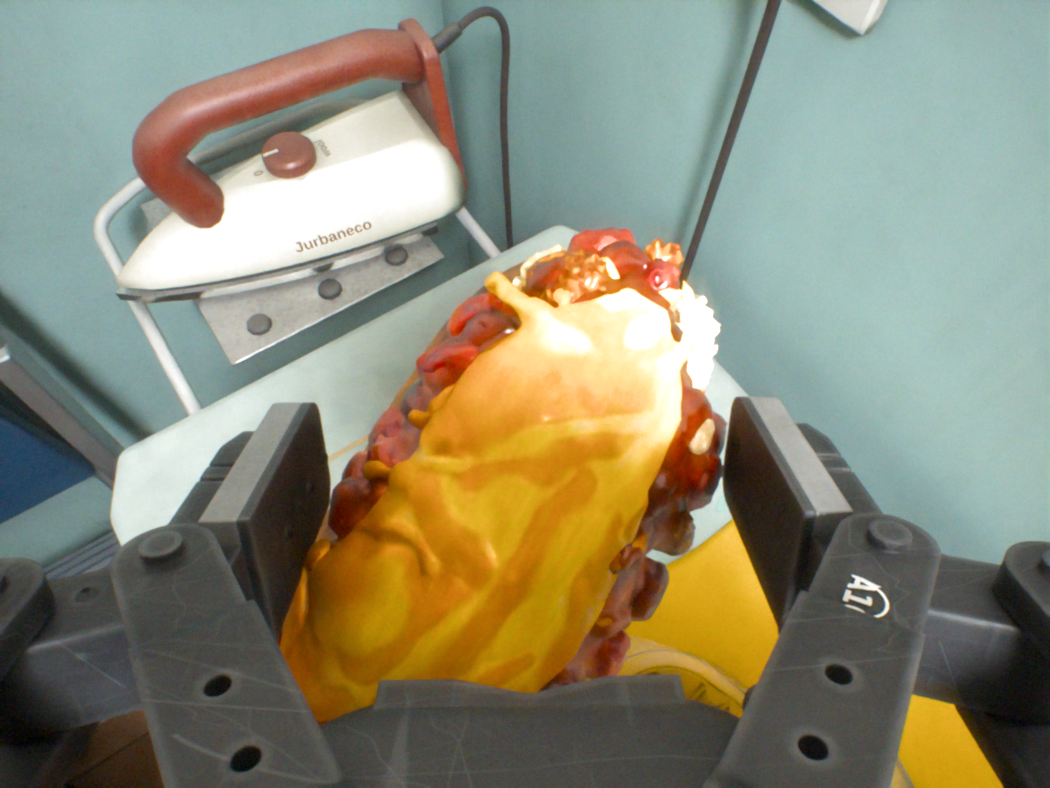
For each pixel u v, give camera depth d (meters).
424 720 0.070
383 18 0.660
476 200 0.868
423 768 0.066
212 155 0.593
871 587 0.084
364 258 0.538
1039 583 0.085
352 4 0.634
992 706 0.092
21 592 0.085
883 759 0.060
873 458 0.485
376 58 0.460
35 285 0.661
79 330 0.725
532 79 0.611
